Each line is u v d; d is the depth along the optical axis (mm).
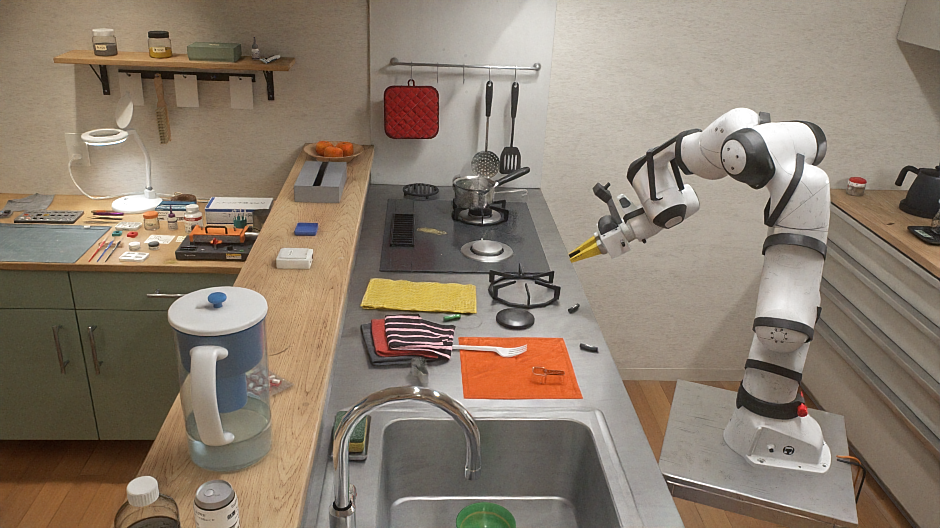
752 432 1645
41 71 2634
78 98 2678
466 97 2745
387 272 2171
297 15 2606
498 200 2762
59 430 2539
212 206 2610
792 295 1492
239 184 2838
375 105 2739
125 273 2323
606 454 1472
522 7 2630
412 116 2692
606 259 3050
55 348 2414
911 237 2529
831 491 1584
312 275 1787
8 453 2680
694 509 2582
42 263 2284
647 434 2948
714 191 2957
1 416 2505
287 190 2310
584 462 1563
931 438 2346
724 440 1724
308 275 1786
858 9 2705
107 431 2552
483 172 2785
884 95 2839
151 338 2419
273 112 2736
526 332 1894
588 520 1504
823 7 2695
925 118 2884
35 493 2508
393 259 2239
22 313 2358
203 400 1037
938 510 2337
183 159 2787
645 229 1967
